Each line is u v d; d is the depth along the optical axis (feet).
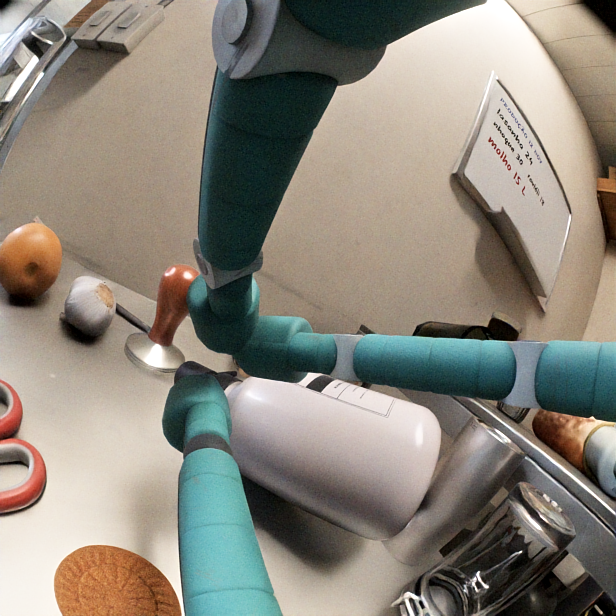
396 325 1.769
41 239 0.450
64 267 0.834
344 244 1.498
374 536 0.300
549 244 2.015
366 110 1.248
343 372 0.245
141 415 0.478
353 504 0.305
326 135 1.261
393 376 0.211
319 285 1.540
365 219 1.480
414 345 0.204
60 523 0.181
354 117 1.252
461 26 1.013
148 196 1.144
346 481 0.315
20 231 0.400
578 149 1.855
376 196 1.449
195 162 1.152
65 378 0.411
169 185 1.156
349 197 1.414
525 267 1.882
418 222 1.570
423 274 1.701
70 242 1.080
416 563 0.390
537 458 0.400
